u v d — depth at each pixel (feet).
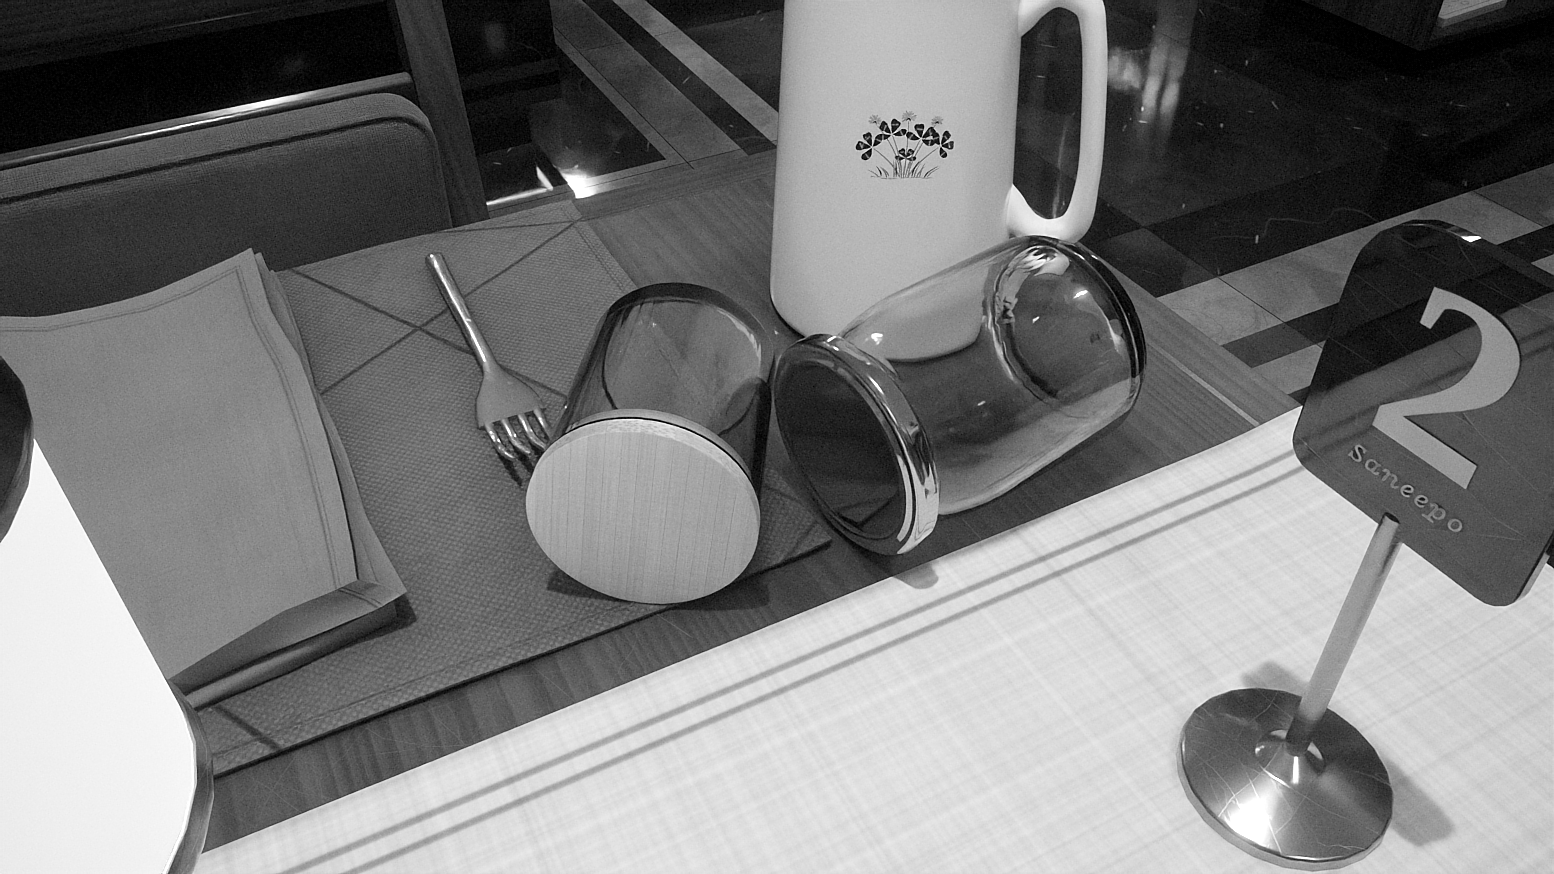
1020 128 7.788
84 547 0.529
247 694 1.331
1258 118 7.847
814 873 1.163
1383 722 1.287
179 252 2.171
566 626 1.398
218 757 1.267
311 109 2.196
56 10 2.037
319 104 2.234
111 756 0.523
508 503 1.562
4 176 2.014
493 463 1.622
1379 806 1.187
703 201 2.172
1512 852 1.169
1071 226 1.749
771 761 1.260
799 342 1.405
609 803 1.224
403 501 1.568
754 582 1.459
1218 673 1.340
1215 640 1.376
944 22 1.491
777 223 1.800
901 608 1.417
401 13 2.276
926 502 1.329
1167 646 1.371
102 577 0.547
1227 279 6.400
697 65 8.622
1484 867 1.158
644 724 1.297
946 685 1.332
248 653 1.320
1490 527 0.909
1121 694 1.320
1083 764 1.253
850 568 1.475
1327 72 8.375
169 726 0.588
